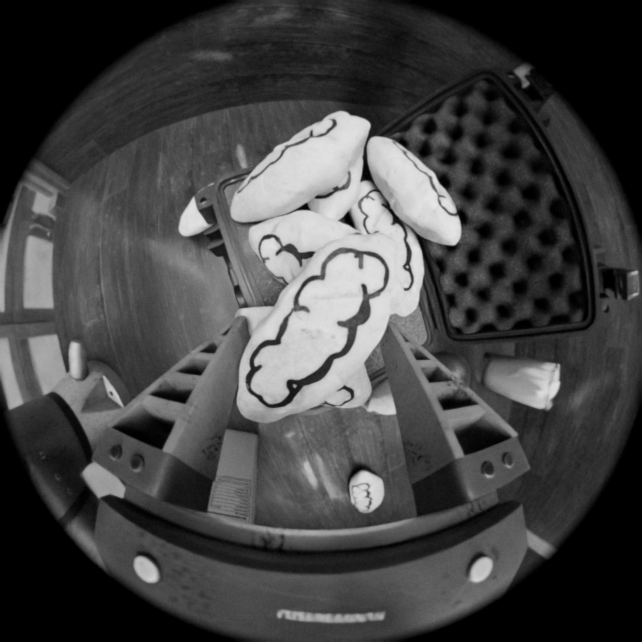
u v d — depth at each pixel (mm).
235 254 129
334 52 109
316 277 71
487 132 68
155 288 176
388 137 124
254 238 115
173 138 163
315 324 71
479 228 116
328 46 98
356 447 237
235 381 78
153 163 160
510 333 115
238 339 83
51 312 319
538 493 190
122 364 167
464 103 65
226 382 69
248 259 134
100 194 140
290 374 76
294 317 71
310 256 105
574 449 135
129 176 152
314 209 122
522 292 102
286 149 82
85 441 84
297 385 77
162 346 181
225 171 187
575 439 141
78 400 97
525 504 216
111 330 162
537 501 181
